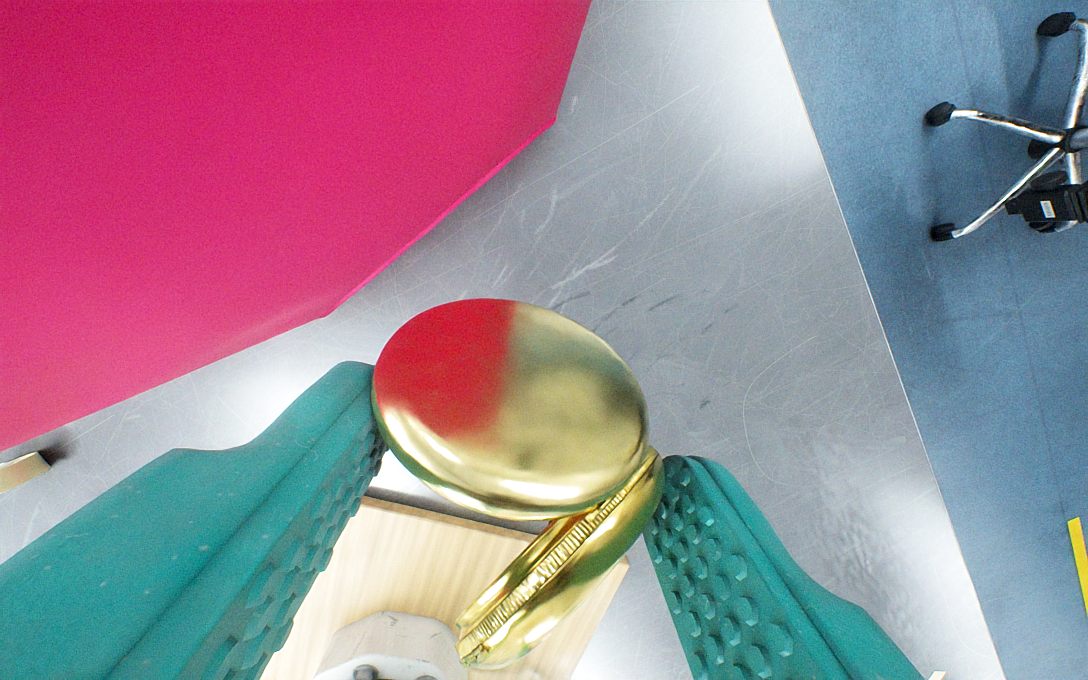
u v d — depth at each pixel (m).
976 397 1.369
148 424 0.336
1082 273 1.239
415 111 0.112
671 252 0.311
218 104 0.062
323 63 0.070
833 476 0.391
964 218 1.164
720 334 0.336
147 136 0.058
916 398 1.357
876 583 0.443
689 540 0.057
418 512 0.370
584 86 0.271
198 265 0.098
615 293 0.320
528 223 0.299
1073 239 1.202
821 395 0.361
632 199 0.297
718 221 0.306
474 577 0.390
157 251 0.082
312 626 0.400
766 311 0.332
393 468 0.363
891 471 0.393
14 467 0.310
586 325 0.327
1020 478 1.497
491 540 0.376
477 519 0.386
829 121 1.060
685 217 0.303
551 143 0.282
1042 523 1.578
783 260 0.318
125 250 0.074
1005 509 1.544
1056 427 1.428
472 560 0.383
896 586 0.447
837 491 0.398
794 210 0.306
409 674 0.365
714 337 0.337
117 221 0.067
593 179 0.291
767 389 0.356
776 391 0.357
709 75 0.273
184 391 0.328
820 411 0.366
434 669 0.365
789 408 0.363
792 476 0.389
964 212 1.158
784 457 0.381
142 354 0.119
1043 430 1.429
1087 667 1.901
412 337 0.054
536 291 0.316
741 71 0.273
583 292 0.318
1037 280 1.239
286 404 0.337
